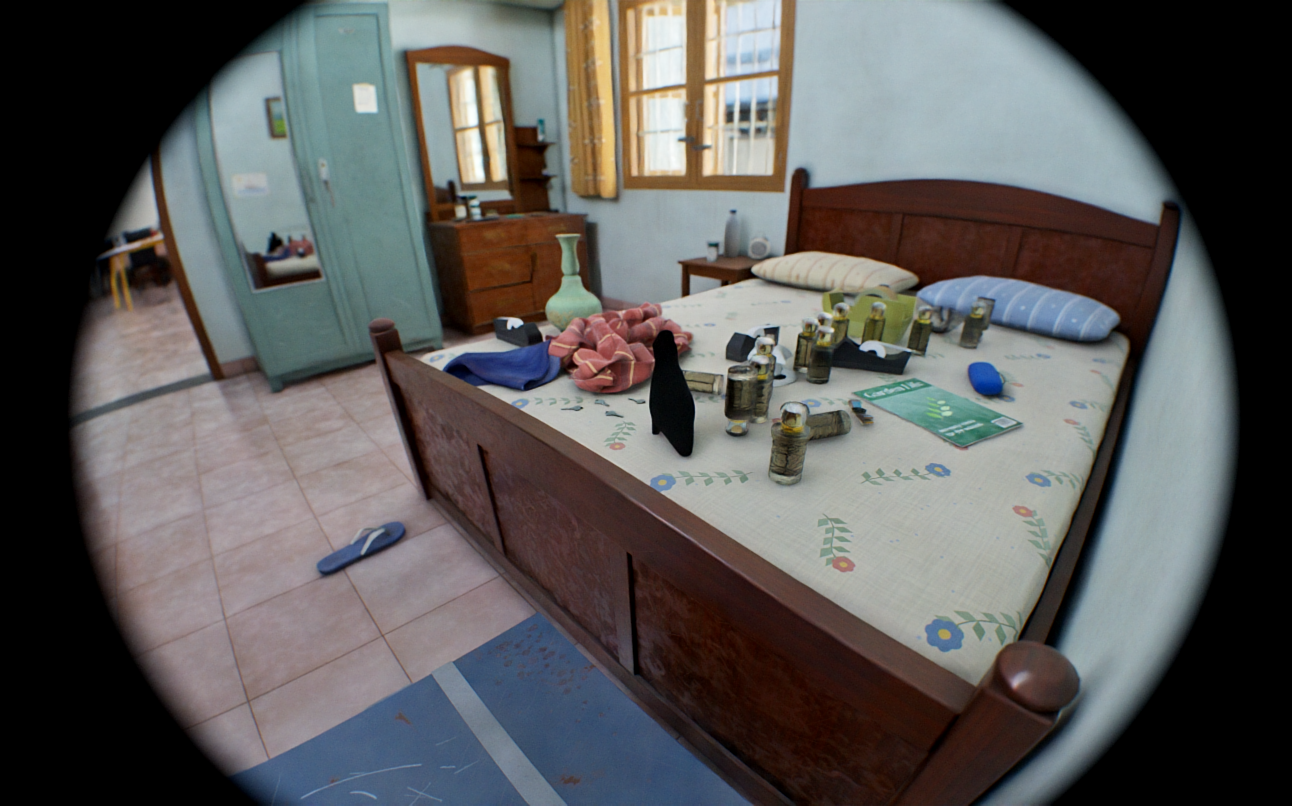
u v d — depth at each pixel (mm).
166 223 2079
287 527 1408
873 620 531
